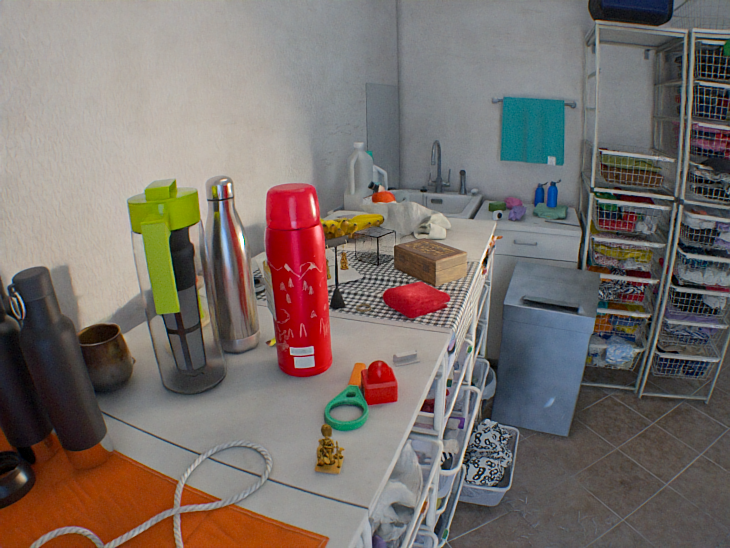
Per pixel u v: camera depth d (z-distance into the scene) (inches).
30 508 16.26
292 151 64.85
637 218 80.98
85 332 26.44
